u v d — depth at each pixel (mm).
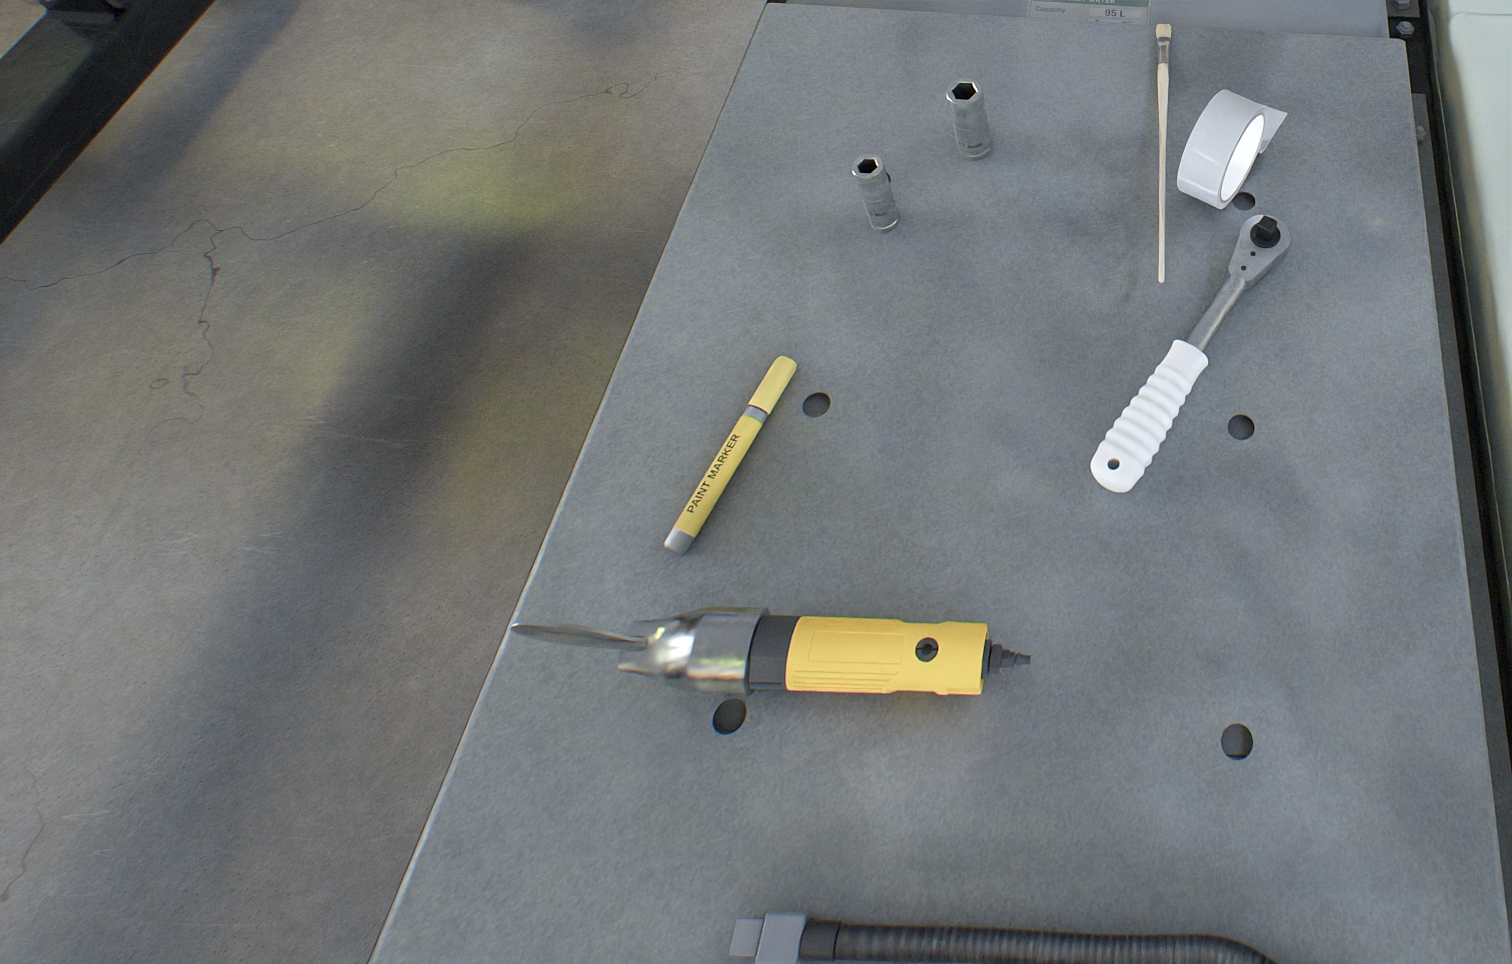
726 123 941
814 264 856
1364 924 603
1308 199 917
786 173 910
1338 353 827
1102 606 703
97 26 892
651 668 632
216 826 1064
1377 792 644
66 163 855
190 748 1104
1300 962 592
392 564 1225
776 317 825
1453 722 670
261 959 1002
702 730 649
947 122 953
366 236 1491
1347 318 846
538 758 636
